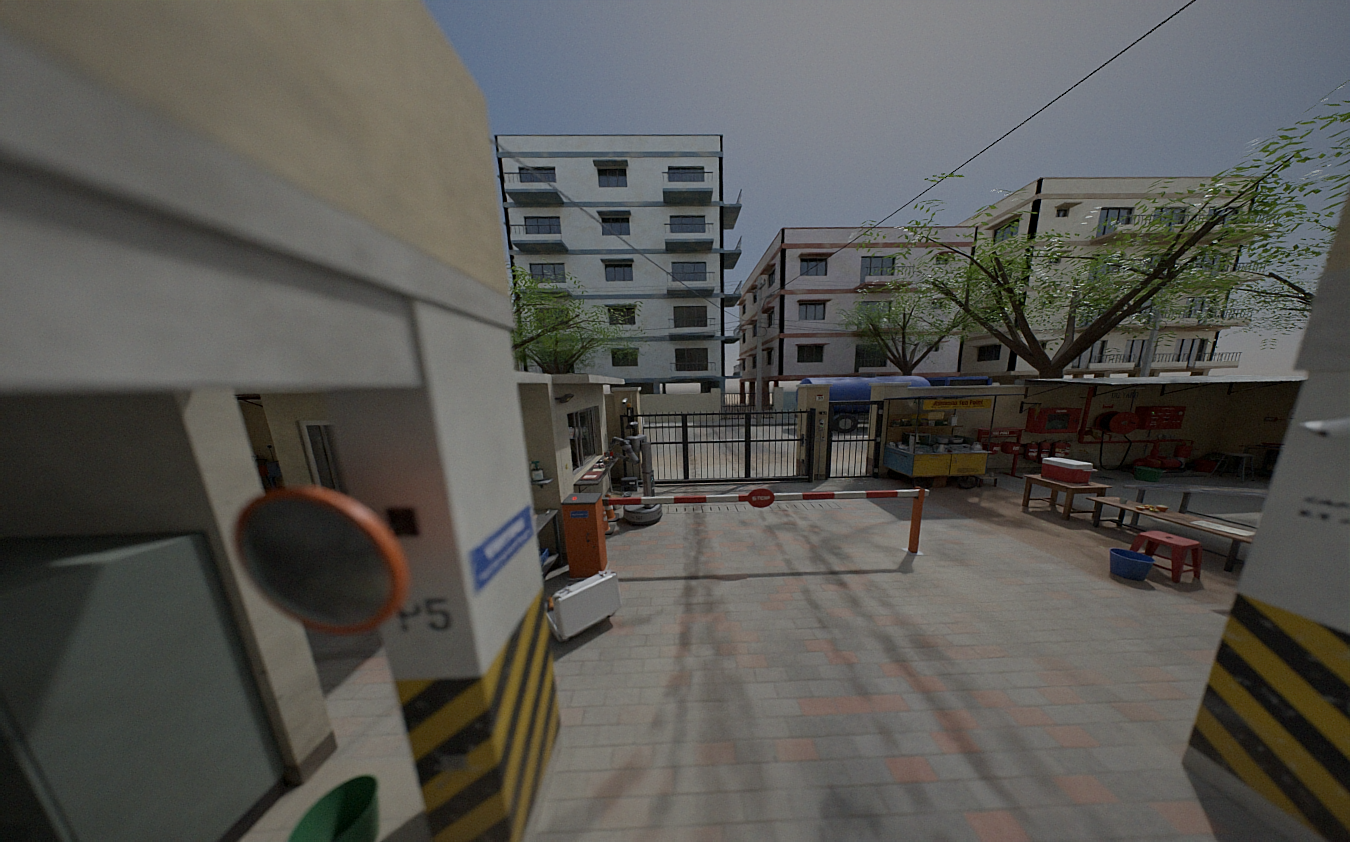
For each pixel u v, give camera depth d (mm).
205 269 439
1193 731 1407
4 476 1140
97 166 342
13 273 310
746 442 5509
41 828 890
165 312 402
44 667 885
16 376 310
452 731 1005
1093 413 5806
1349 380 1053
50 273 329
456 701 985
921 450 5180
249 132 468
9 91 298
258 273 495
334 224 582
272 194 493
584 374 2986
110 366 362
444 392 856
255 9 481
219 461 1204
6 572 939
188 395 1134
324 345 584
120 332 369
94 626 962
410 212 755
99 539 1145
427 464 845
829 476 5783
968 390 5663
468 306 956
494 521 1063
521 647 1207
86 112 337
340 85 603
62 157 322
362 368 654
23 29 305
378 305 695
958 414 5739
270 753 1355
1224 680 1321
